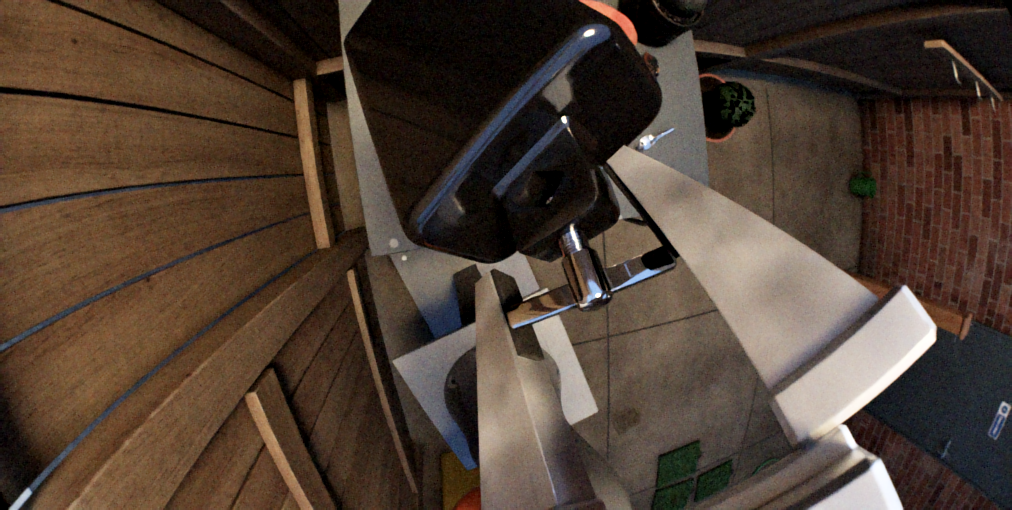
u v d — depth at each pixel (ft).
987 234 3.071
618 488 1.369
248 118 2.263
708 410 6.698
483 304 0.390
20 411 0.429
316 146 3.447
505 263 5.297
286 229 2.866
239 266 2.039
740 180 5.620
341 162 4.680
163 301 1.280
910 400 5.024
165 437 0.868
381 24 0.533
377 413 4.041
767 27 2.921
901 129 4.772
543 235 0.337
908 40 2.099
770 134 5.516
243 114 2.185
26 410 0.454
